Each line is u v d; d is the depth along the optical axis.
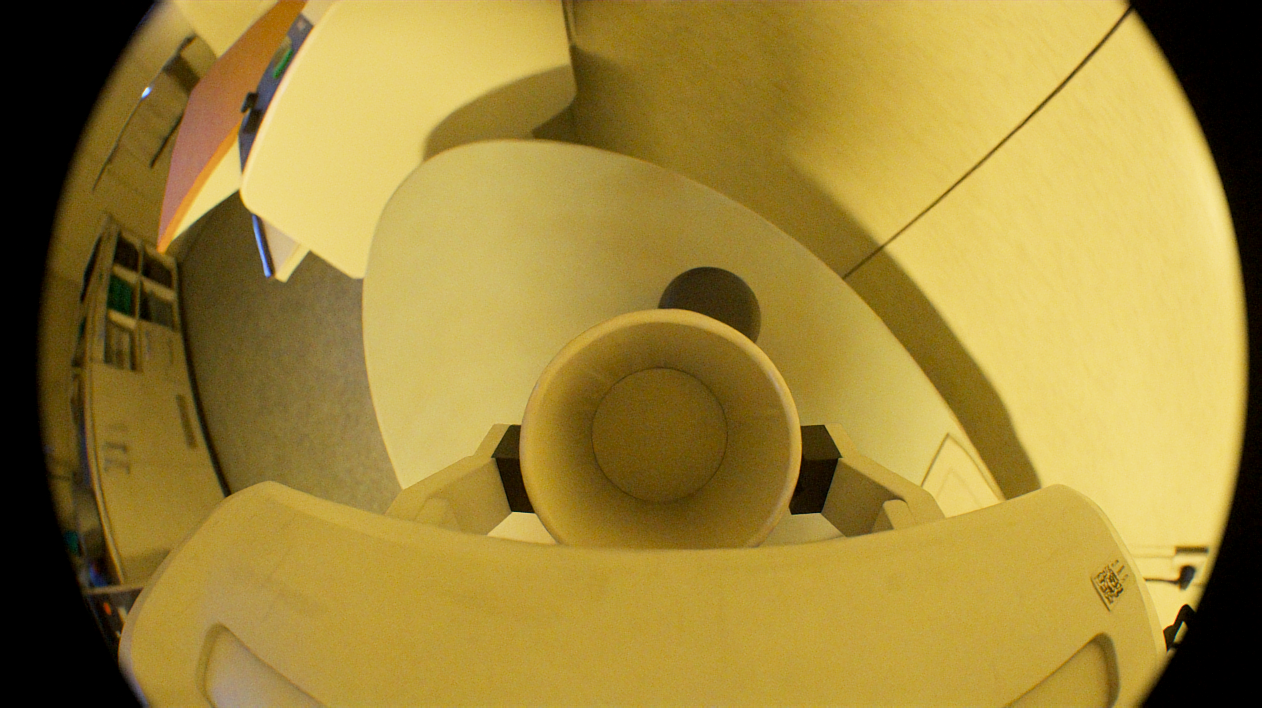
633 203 0.300
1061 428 0.270
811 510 0.089
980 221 0.250
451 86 0.358
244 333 1.191
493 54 0.359
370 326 0.281
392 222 0.298
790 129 0.369
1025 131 0.149
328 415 1.143
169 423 0.786
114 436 0.379
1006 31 0.100
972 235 0.269
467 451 0.266
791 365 0.280
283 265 0.459
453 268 0.289
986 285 0.290
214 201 0.261
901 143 0.269
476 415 0.270
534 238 0.294
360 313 1.210
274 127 0.207
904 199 0.316
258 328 1.196
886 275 0.420
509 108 0.462
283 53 0.182
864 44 0.214
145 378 0.690
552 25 0.376
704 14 0.303
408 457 0.264
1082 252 0.159
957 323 0.361
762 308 0.287
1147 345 0.116
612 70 0.501
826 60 0.258
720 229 0.297
